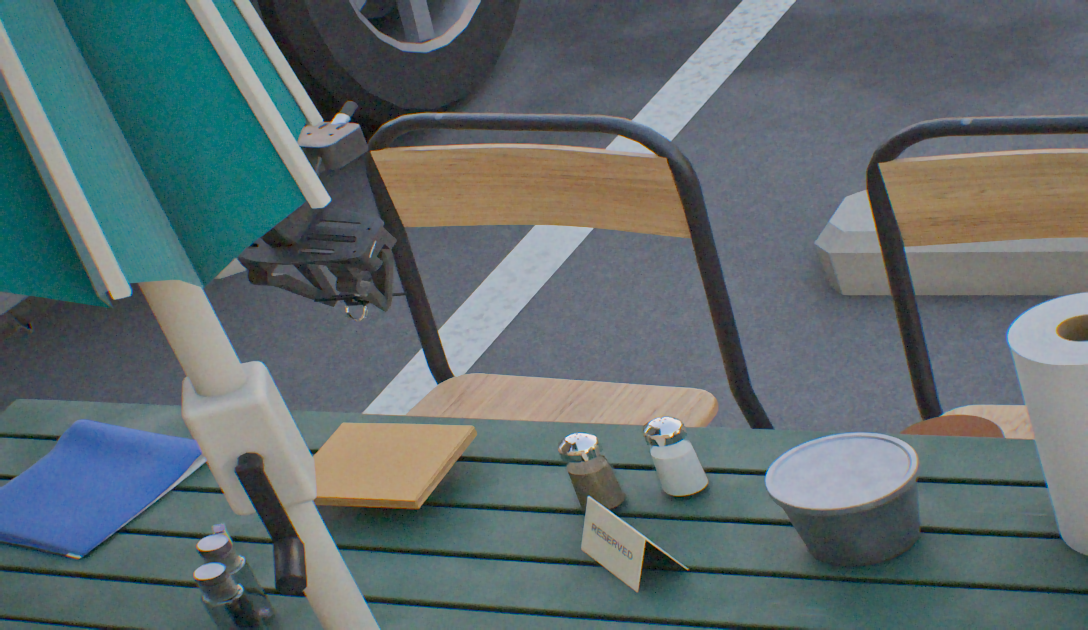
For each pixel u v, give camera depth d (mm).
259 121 1721
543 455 2364
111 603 2300
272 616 2228
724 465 2285
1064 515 2042
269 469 1935
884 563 2106
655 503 2256
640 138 2741
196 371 1899
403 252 2986
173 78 1705
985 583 2052
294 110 1867
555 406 2942
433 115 2857
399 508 2338
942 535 2122
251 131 1728
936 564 2088
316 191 1749
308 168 1744
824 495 2076
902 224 2670
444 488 2351
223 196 1757
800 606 2079
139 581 2330
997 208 2630
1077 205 2600
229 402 1901
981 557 2083
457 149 2875
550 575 2194
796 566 2129
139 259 1724
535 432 2402
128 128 1739
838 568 2114
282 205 1761
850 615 2054
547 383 2990
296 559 1918
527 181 2871
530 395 2975
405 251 2986
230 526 2372
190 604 2272
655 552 2191
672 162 2741
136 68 1703
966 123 2569
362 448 2380
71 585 2340
